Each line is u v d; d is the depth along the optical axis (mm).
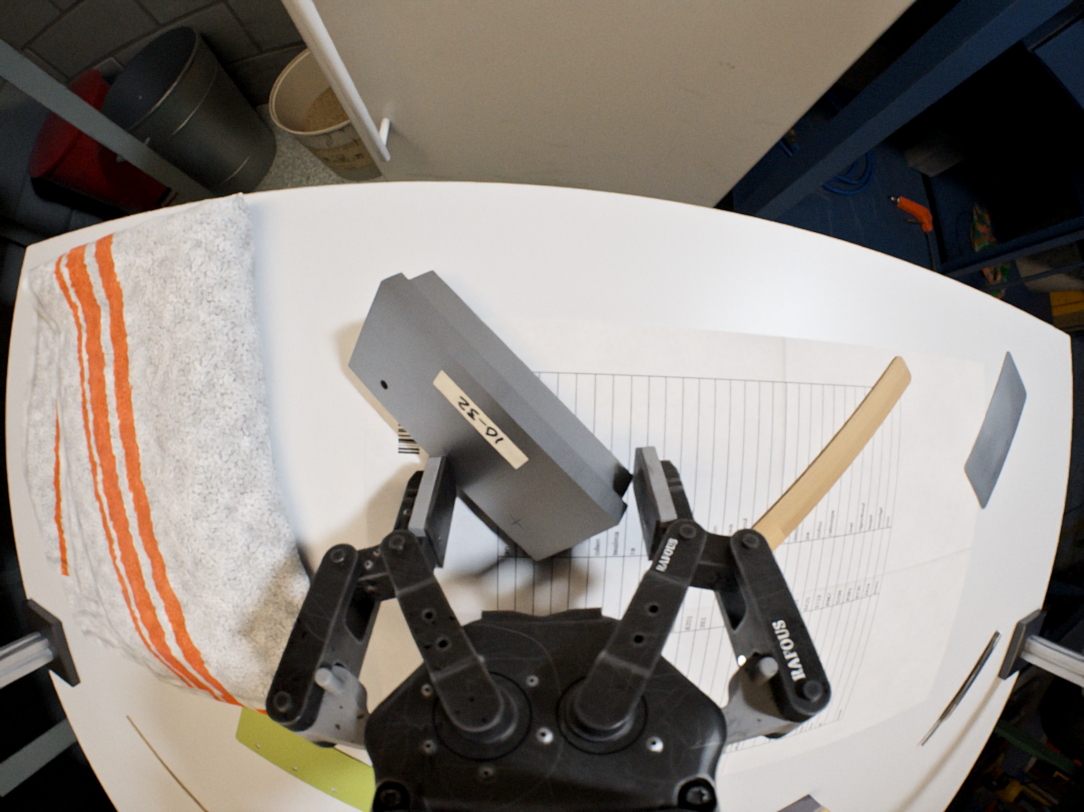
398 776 65
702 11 226
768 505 179
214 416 138
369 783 165
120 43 438
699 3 218
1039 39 99
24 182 438
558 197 179
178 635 133
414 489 146
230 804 159
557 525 149
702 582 119
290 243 173
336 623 98
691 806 57
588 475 138
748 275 182
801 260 184
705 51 271
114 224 167
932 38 183
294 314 172
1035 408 194
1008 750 470
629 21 249
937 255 679
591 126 405
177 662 135
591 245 179
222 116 613
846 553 181
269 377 171
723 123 370
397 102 355
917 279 188
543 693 82
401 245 175
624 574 176
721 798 175
